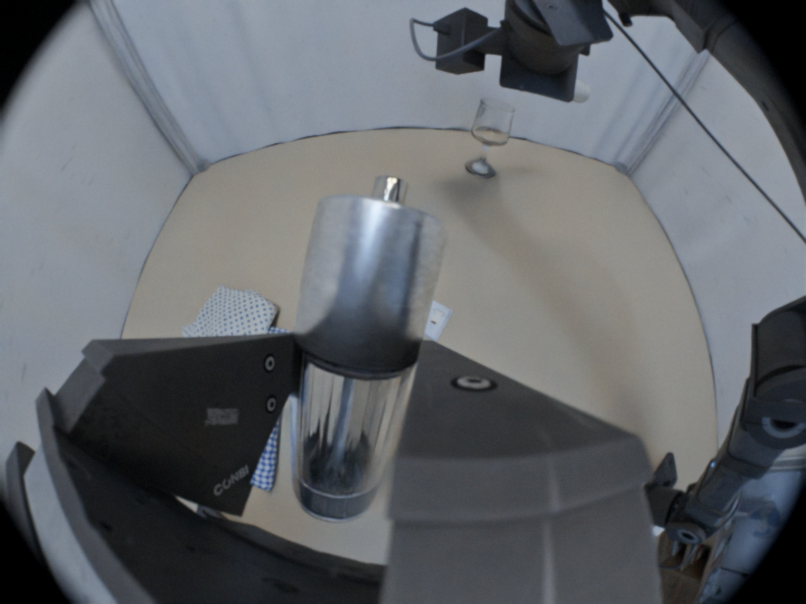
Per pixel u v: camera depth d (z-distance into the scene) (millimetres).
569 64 95
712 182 175
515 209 356
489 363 261
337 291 70
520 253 320
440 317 278
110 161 183
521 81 133
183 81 228
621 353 255
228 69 249
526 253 320
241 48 218
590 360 255
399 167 397
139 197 290
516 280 302
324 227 71
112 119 144
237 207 375
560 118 378
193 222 371
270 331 263
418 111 427
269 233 342
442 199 361
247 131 409
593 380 244
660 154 306
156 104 225
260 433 69
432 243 76
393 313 74
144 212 315
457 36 122
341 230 68
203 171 454
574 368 252
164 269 327
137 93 173
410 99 399
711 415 178
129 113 180
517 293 295
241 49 220
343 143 441
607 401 231
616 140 383
